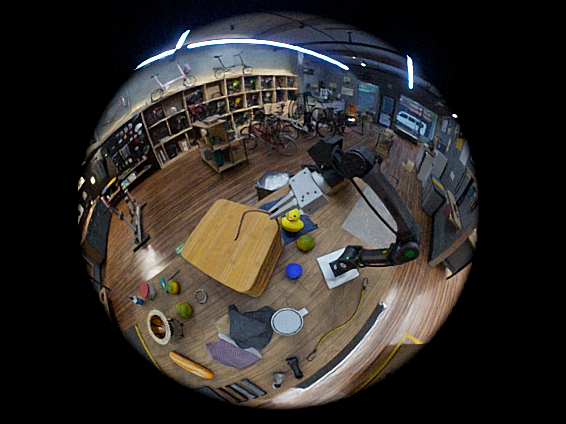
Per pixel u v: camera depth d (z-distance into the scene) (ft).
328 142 0.932
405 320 2.554
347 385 1.282
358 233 2.390
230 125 13.438
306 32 5.294
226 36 4.988
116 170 6.657
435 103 5.731
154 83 5.020
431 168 6.031
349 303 1.609
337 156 0.983
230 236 1.555
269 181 6.114
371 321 3.056
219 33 3.906
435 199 4.844
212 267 1.310
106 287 2.452
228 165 8.415
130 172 8.282
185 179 8.822
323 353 1.129
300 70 13.060
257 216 1.725
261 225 1.639
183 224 6.198
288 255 2.220
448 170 4.196
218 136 8.078
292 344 1.286
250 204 6.867
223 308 1.648
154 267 4.543
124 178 7.882
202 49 5.349
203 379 0.653
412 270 3.913
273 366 1.032
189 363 0.784
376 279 1.776
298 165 8.927
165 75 5.245
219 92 10.271
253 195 7.263
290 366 0.976
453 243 2.293
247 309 1.661
